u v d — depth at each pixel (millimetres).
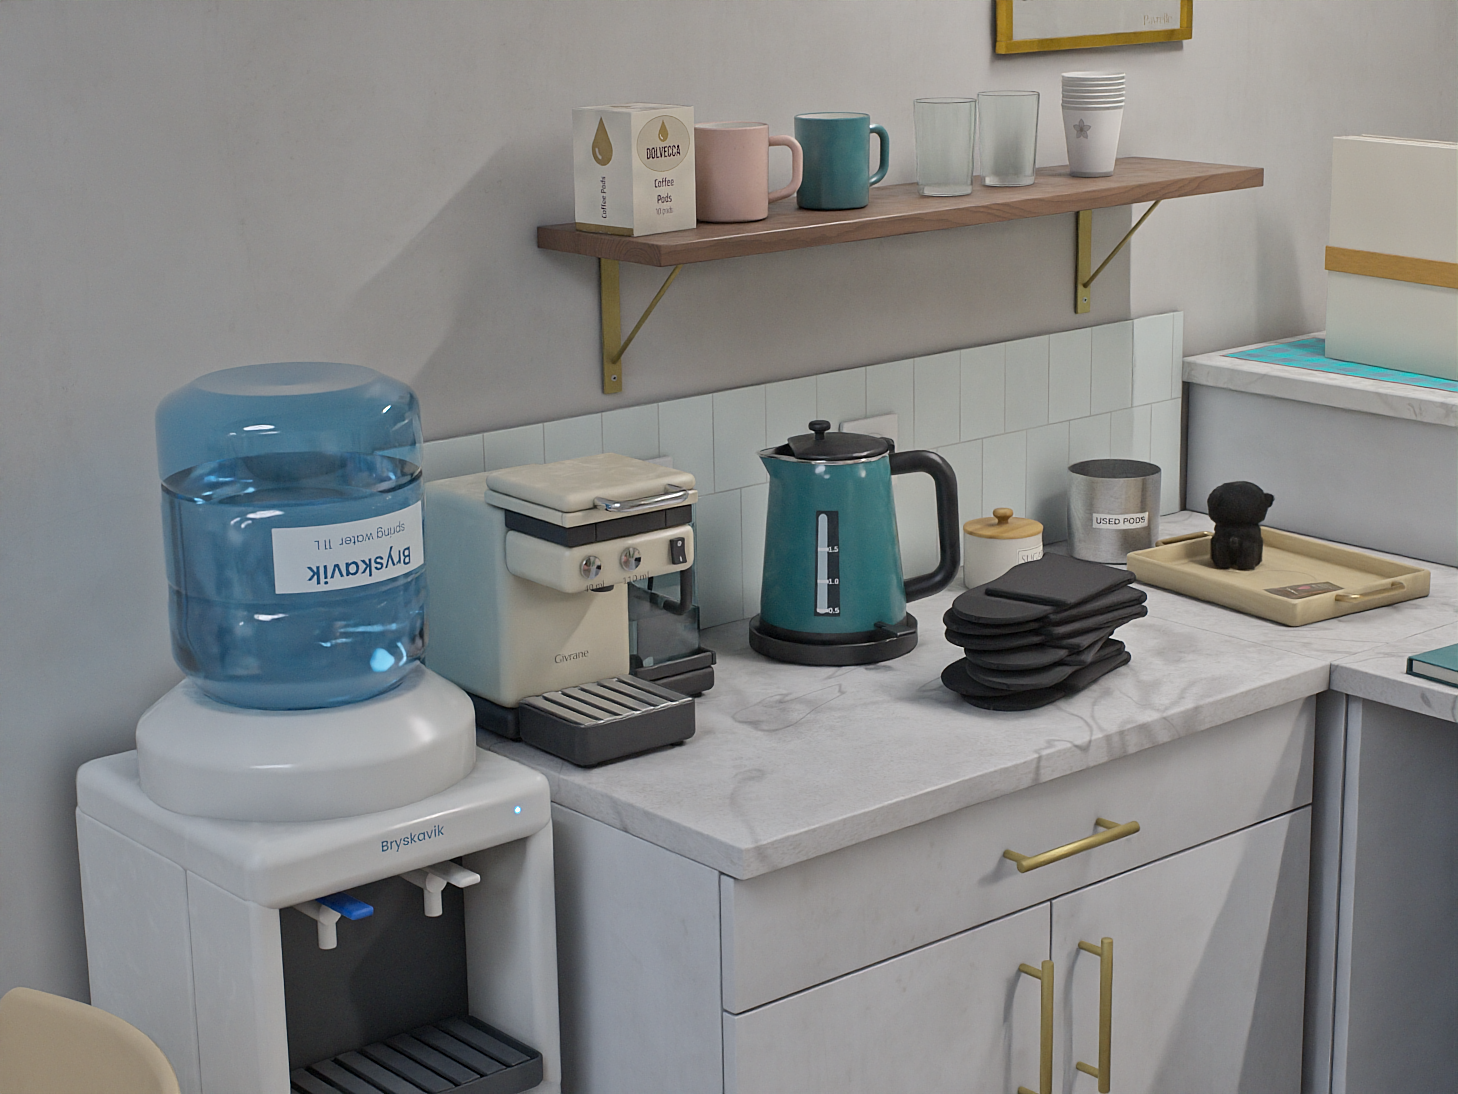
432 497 2557
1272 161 3401
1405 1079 2946
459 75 2578
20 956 2440
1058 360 3192
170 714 2310
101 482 2407
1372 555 3044
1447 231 3127
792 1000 2338
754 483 2909
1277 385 3232
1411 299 3189
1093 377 3238
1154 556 3092
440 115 2572
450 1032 2444
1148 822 2618
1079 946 2579
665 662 2620
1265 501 3075
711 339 2845
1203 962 2717
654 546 2447
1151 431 3327
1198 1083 2749
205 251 2433
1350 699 2774
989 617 2596
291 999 2358
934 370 3058
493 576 2490
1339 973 2849
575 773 2440
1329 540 3236
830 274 2940
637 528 2434
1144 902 2637
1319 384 3183
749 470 2901
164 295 2414
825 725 2565
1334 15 3430
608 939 2422
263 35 2432
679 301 2807
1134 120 3218
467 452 2652
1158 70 3230
